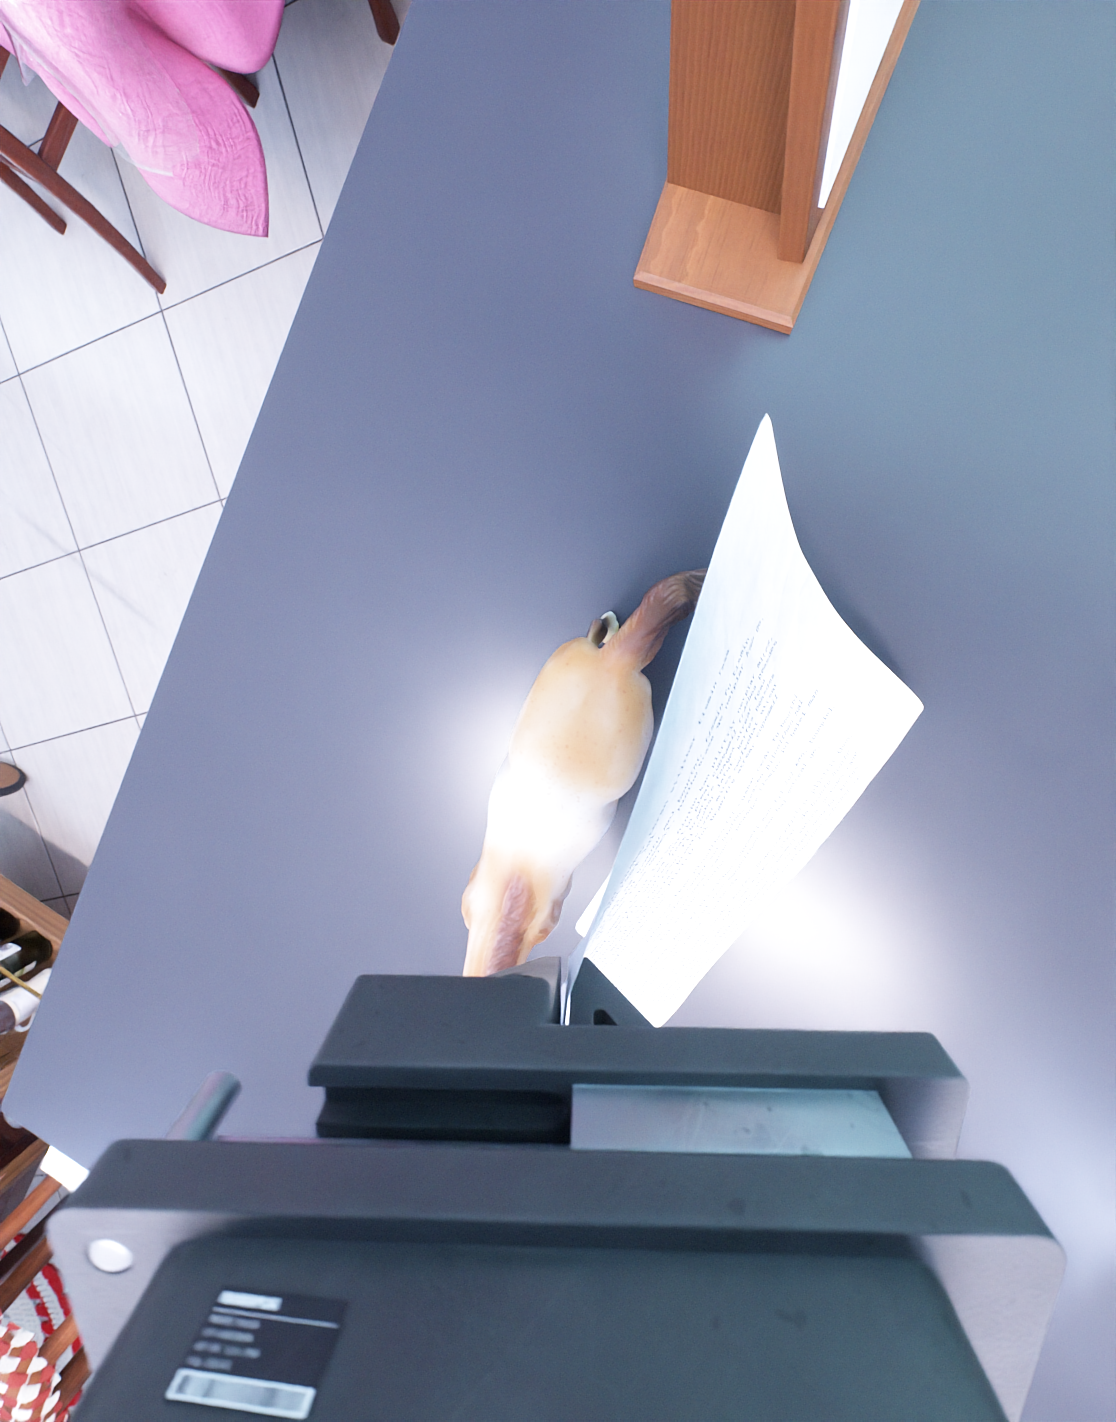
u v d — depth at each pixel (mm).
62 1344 840
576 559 306
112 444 1302
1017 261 255
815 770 248
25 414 1327
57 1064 425
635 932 216
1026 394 262
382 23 1044
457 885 347
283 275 1180
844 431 276
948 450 270
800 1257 56
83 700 1420
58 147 956
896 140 255
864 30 182
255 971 382
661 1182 59
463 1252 57
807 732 238
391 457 315
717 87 208
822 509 283
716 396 283
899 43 242
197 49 578
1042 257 253
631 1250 57
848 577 285
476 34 277
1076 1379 329
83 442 1313
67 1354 1787
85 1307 61
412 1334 51
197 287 1214
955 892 300
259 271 1187
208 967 388
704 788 194
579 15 268
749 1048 75
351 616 333
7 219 1262
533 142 280
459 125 284
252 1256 56
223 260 1196
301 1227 57
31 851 1519
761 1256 56
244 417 1240
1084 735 279
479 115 282
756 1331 51
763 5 176
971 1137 318
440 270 296
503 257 290
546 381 295
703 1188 59
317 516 327
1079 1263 319
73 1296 61
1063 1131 309
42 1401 794
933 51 248
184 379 1250
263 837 365
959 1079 71
